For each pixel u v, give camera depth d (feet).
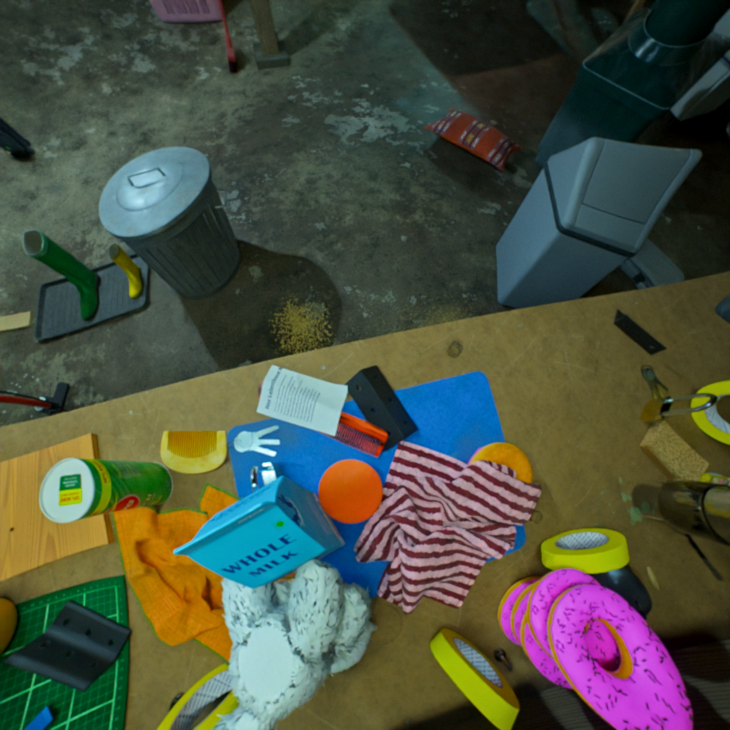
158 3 6.761
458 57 7.142
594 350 1.709
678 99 4.073
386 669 1.258
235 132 6.000
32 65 6.383
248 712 0.684
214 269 4.412
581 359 1.690
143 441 1.496
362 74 6.736
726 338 1.781
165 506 1.421
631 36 4.109
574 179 2.750
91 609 1.260
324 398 1.547
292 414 1.540
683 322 1.801
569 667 0.804
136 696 1.192
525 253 4.024
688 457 1.464
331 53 6.979
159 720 1.175
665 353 1.732
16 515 1.322
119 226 3.026
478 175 5.808
